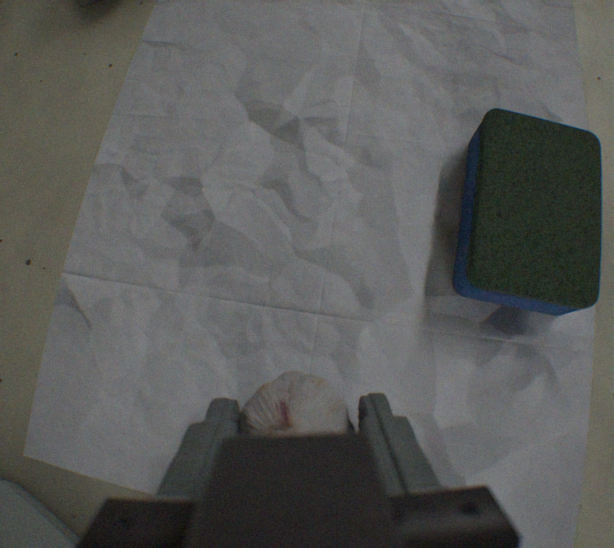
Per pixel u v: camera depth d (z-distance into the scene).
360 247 0.216
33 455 0.199
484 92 0.235
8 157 0.243
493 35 0.245
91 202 0.231
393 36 0.247
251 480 0.068
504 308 0.205
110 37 0.261
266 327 0.209
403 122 0.232
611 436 0.187
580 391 0.193
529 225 0.181
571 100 0.231
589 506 0.180
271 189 0.226
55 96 0.252
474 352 0.201
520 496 0.183
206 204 0.227
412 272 0.212
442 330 0.205
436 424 0.194
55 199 0.234
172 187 0.230
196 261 0.219
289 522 0.057
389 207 0.221
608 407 0.190
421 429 0.194
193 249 0.221
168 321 0.213
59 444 0.200
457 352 0.202
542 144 0.190
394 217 0.219
